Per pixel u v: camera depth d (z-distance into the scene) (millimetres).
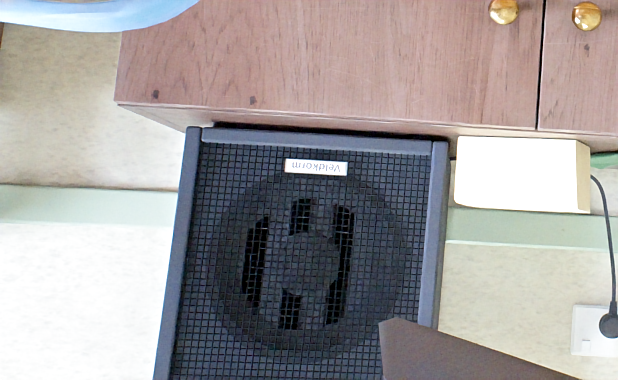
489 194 1343
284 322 1311
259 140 1339
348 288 1323
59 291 1643
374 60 1260
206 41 1248
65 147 1675
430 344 81
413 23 1271
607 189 1731
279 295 1316
